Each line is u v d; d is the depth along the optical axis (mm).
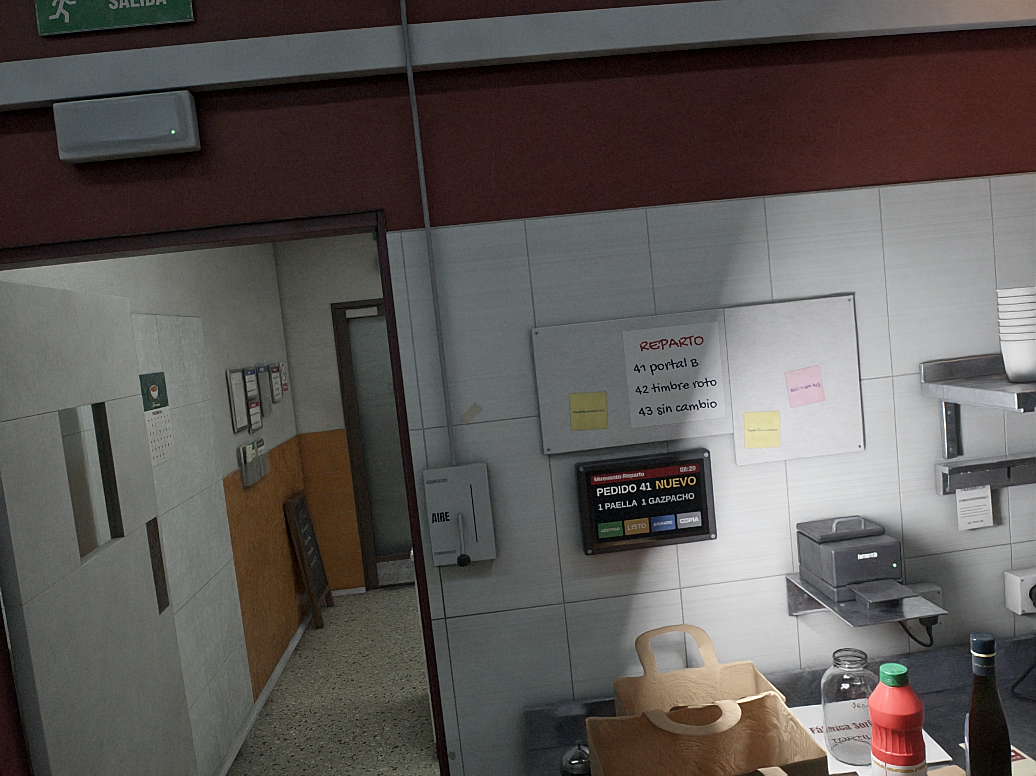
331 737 3655
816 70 1639
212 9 1547
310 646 4819
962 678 1724
